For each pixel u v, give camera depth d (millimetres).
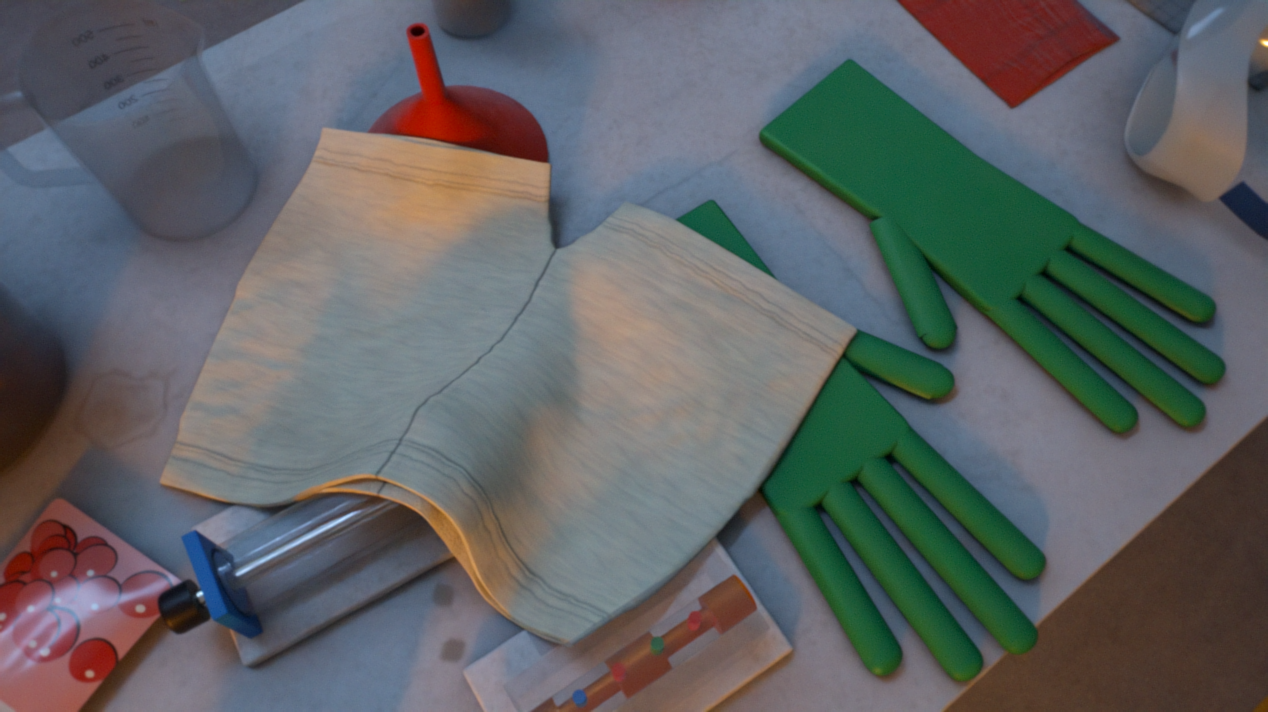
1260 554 1355
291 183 596
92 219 583
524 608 470
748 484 495
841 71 624
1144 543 1362
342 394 526
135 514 501
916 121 606
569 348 537
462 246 568
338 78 634
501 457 473
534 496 489
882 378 531
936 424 525
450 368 512
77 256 572
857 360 532
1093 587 1334
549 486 497
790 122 605
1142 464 515
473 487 450
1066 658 1291
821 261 572
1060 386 536
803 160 593
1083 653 1294
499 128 577
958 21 656
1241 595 1330
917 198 579
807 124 604
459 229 569
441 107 549
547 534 489
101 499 504
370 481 446
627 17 659
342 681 464
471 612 479
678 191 594
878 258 573
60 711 445
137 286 562
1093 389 523
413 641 473
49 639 454
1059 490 509
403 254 567
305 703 460
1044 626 1310
